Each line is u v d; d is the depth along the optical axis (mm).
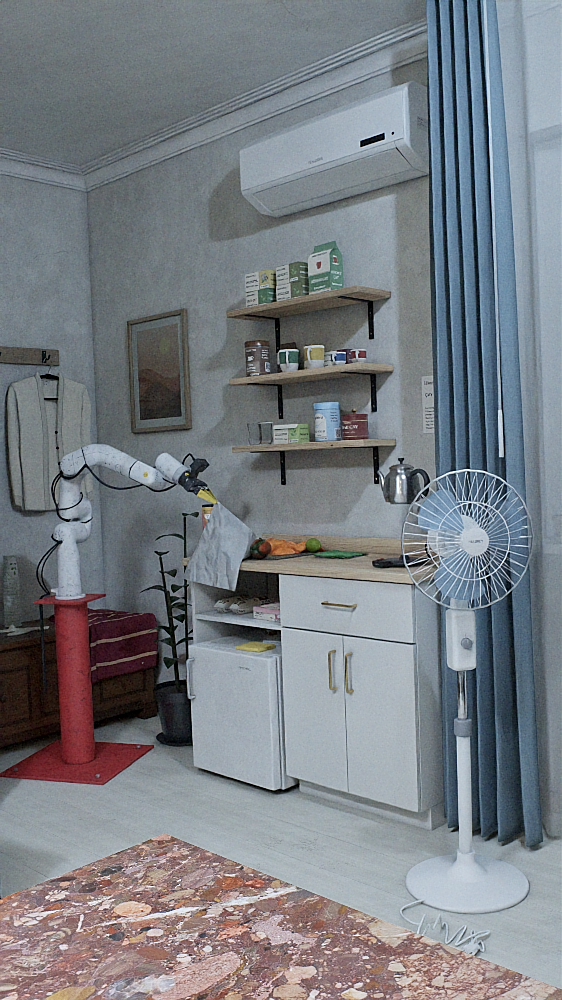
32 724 3991
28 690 3972
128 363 4593
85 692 3769
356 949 802
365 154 3244
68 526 3744
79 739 3756
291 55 3426
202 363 4208
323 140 3360
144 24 3130
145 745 3983
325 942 816
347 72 3496
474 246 2822
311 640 3208
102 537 4831
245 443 4042
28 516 4520
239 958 794
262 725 3339
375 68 3416
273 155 3538
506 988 731
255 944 817
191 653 3594
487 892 2487
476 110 2746
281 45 3338
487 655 2867
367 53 3369
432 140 2846
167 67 3487
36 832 3088
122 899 912
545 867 2677
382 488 3193
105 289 4693
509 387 2733
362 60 3422
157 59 3413
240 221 3986
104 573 4837
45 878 2733
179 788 3470
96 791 3467
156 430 4432
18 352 4458
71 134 4155
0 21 3055
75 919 874
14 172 4435
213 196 4096
